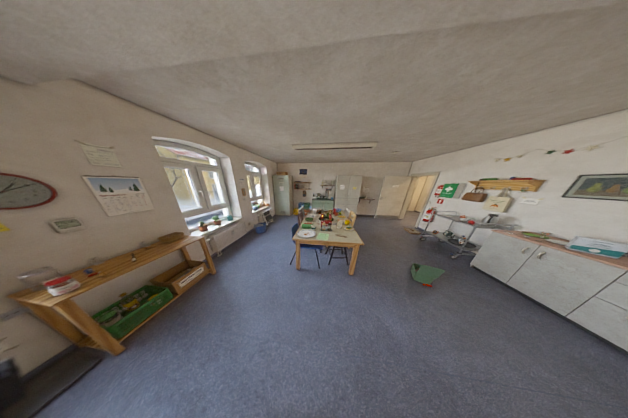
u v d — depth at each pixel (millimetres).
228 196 2634
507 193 1834
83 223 939
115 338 946
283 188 4321
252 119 1411
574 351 951
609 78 823
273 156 3428
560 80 843
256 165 3638
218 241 2042
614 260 1011
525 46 638
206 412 684
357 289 1485
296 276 1681
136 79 870
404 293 1437
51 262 836
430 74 807
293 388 767
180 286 1323
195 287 1490
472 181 2164
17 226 736
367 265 1920
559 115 1267
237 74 821
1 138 686
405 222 4059
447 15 412
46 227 814
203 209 2090
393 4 388
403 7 395
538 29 567
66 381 783
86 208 947
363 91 962
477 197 2135
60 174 845
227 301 1320
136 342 978
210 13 413
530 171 1669
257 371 834
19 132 725
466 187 2405
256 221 3430
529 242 1369
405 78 839
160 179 1362
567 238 1387
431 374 829
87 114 925
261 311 1221
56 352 873
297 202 5020
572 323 1137
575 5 386
